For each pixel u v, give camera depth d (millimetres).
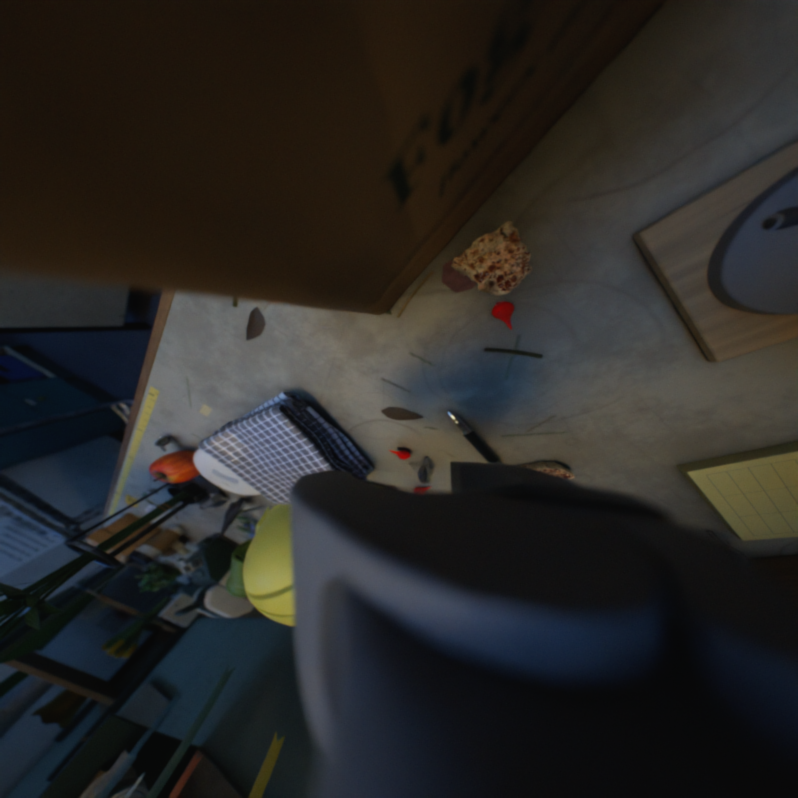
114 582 1541
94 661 1307
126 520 716
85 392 1837
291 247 63
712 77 111
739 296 136
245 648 743
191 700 703
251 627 823
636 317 167
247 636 792
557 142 133
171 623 1478
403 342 219
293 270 70
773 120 114
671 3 104
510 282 159
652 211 139
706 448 205
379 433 290
